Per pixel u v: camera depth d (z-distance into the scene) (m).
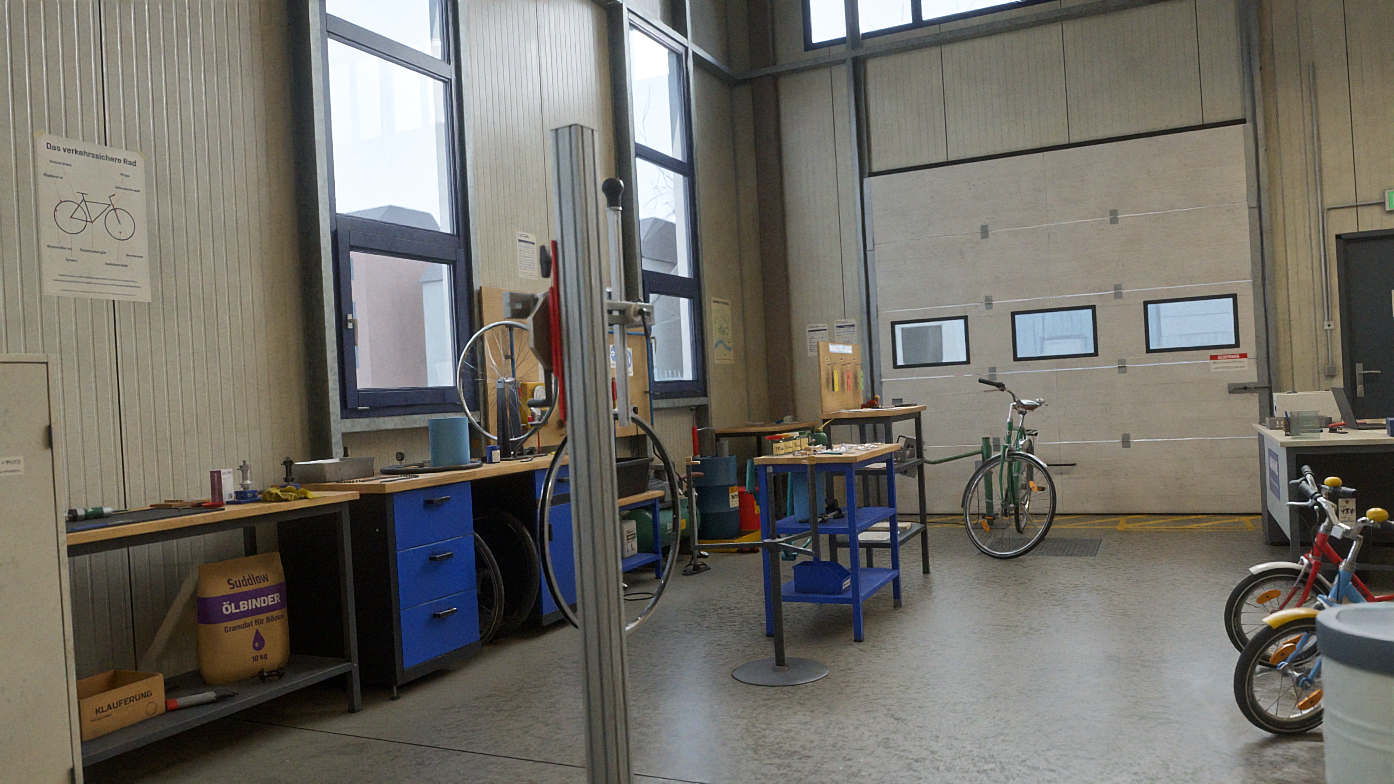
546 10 6.549
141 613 3.780
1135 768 2.850
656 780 2.977
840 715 3.476
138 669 3.756
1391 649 1.566
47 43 3.546
